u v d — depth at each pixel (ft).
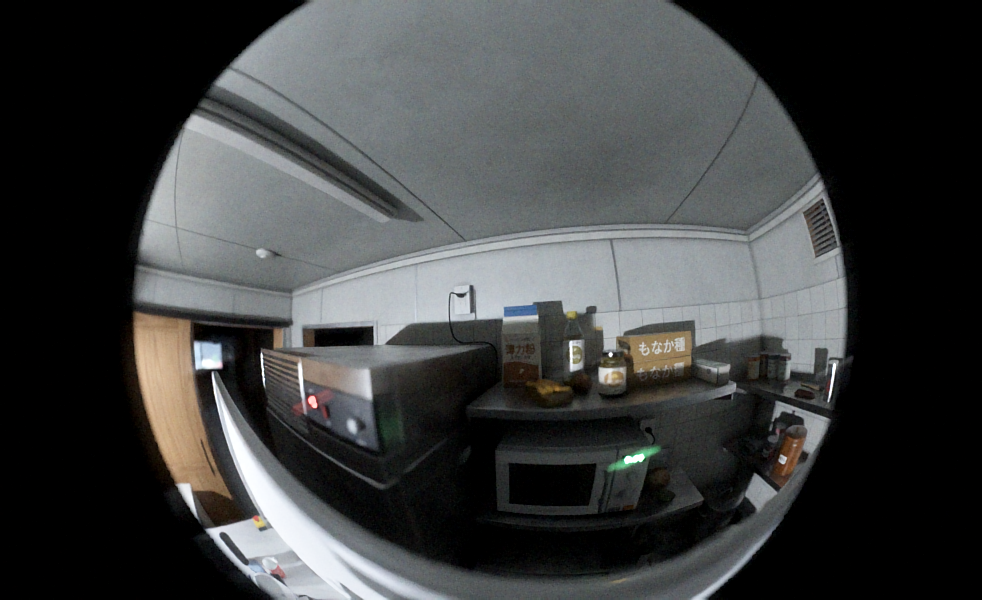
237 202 1.060
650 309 2.425
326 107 0.711
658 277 2.423
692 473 1.841
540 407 1.642
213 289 2.362
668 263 2.380
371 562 0.261
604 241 2.689
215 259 1.793
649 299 2.451
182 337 1.247
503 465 1.745
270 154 0.735
